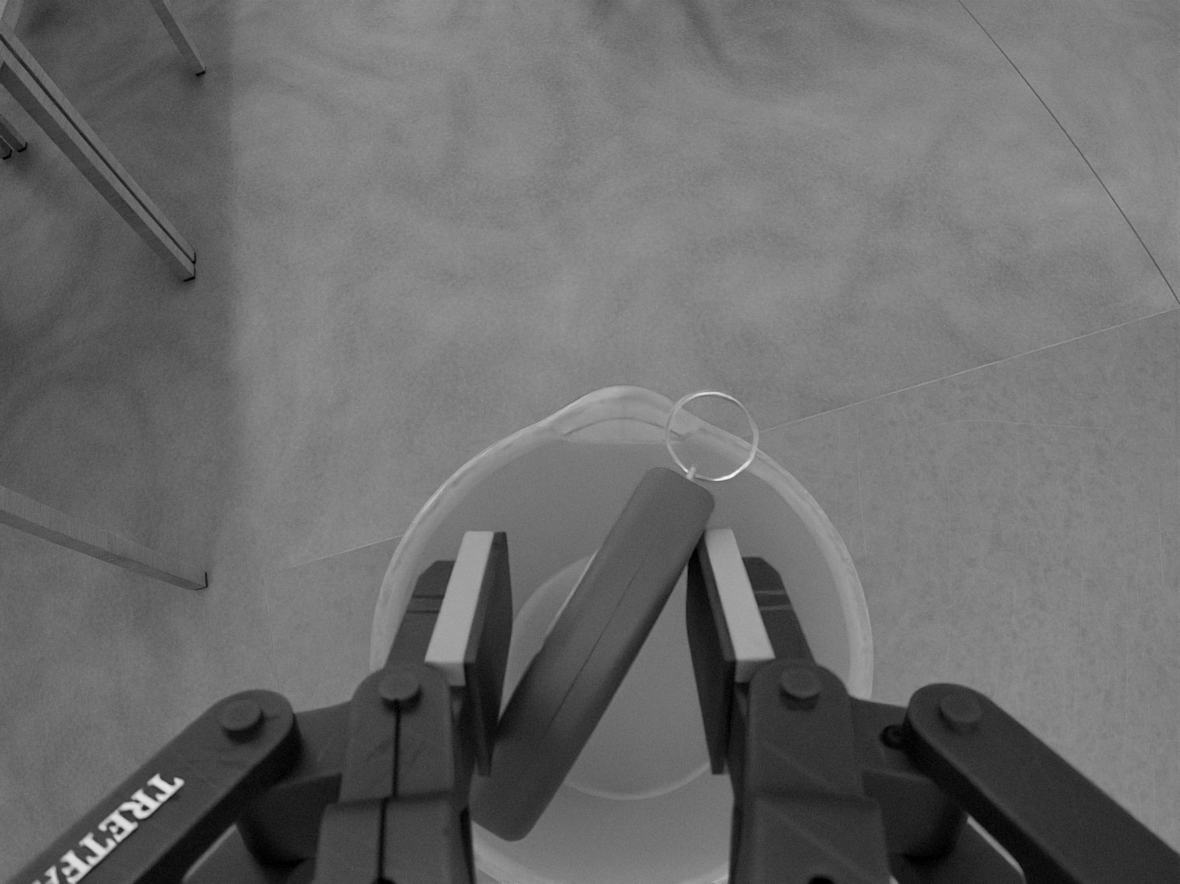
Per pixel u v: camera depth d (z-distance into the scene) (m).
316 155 1.663
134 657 1.238
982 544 0.378
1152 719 0.335
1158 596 0.359
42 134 1.824
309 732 0.082
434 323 1.459
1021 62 1.678
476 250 1.520
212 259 1.567
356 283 1.509
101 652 1.244
